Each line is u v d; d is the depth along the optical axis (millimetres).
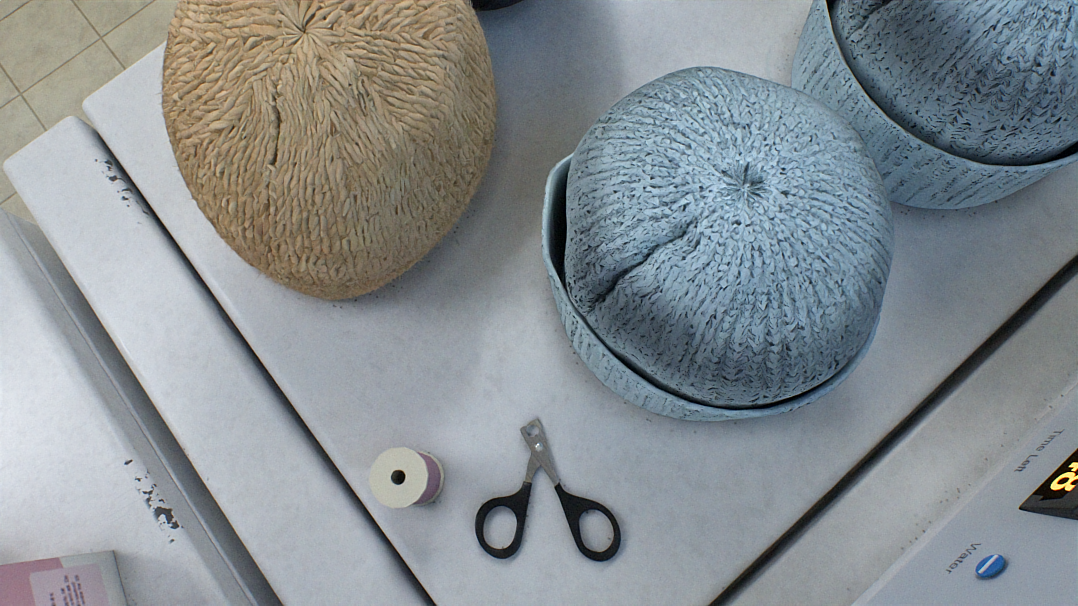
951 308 392
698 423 385
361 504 408
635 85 450
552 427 392
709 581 362
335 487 397
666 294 281
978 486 361
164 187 458
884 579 352
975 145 336
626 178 291
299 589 380
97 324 496
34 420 422
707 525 370
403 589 377
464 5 346
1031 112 310
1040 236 399
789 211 271
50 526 402
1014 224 402
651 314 286
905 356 386
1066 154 373
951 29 311
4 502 408
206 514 436
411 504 356
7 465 415
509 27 471
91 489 406
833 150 285
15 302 446
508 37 469
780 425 381
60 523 402
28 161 476
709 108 292
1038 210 403
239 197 332
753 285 270
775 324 274
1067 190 405
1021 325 390
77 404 422
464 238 429
